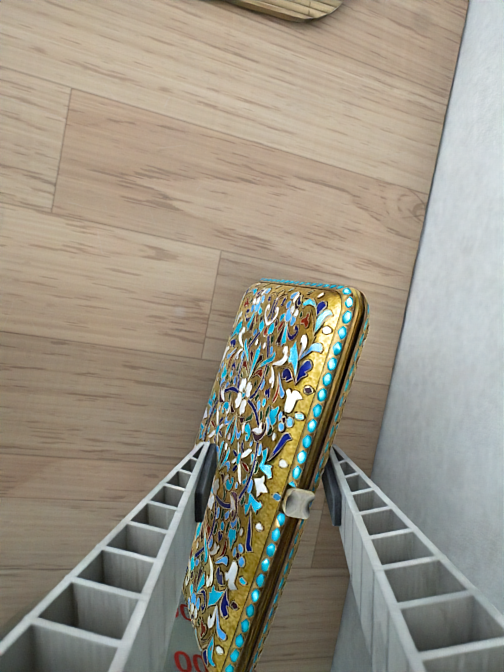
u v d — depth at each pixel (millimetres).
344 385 119
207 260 183
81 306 171
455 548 169
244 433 142
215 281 185
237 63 178
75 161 165
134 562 84
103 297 173
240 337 169
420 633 72
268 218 188
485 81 190
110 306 174
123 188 171
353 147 196
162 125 172
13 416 168
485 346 170
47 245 165
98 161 167
